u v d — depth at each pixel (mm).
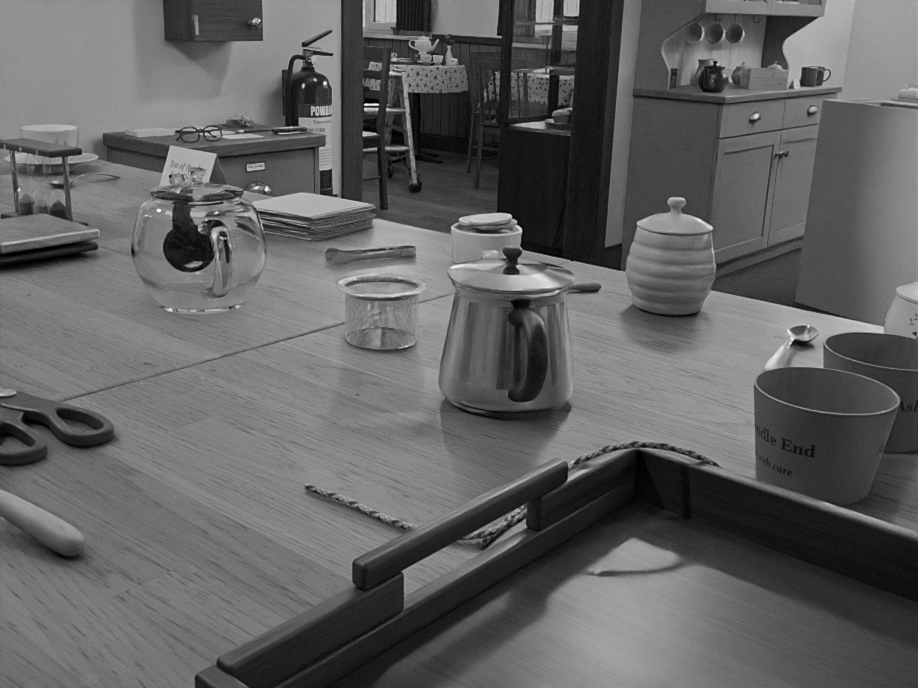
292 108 3165
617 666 452
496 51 7785
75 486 617
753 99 4712
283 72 3237
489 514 496
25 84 2632
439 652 458
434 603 478
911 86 6305
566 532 556
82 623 484
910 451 709
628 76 4743
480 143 7077
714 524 577
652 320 989
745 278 4991
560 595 505
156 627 483
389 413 743
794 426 613
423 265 1167
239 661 391
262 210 1294
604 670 449
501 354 726
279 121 3275
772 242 5270
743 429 737
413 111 8265
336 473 646
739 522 566
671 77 4819
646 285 994
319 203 1337
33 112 2664
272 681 406
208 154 1494
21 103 2635
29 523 544
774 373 673
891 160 4112
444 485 635
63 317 936
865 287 4295
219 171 1505
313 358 852
